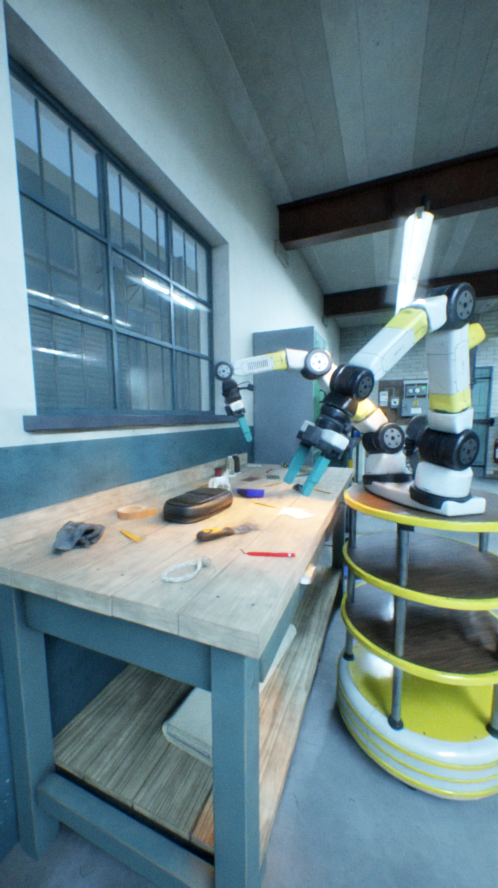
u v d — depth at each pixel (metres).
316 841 0.923
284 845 0.916
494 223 3.098
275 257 2.829
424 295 0.823
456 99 1.870
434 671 0.959
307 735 1.229
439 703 1.126
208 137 1.748
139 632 0.685
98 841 0.793
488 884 0.833
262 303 2.573
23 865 0.883
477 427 6.080
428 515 0.955
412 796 1.028
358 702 1.143
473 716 1.076
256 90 1.814
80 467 1.078
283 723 1.021
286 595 0.644
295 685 1.164
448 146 2.201
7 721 0.893
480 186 2.315
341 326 6.690
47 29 0.928
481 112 1.951
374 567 1.119
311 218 2.782
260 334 2.373
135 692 1.144
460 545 1.297
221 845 0.625
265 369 1.196
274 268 2.814
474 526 0.882
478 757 0.960
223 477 1.411
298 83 1.775
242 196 2.168
